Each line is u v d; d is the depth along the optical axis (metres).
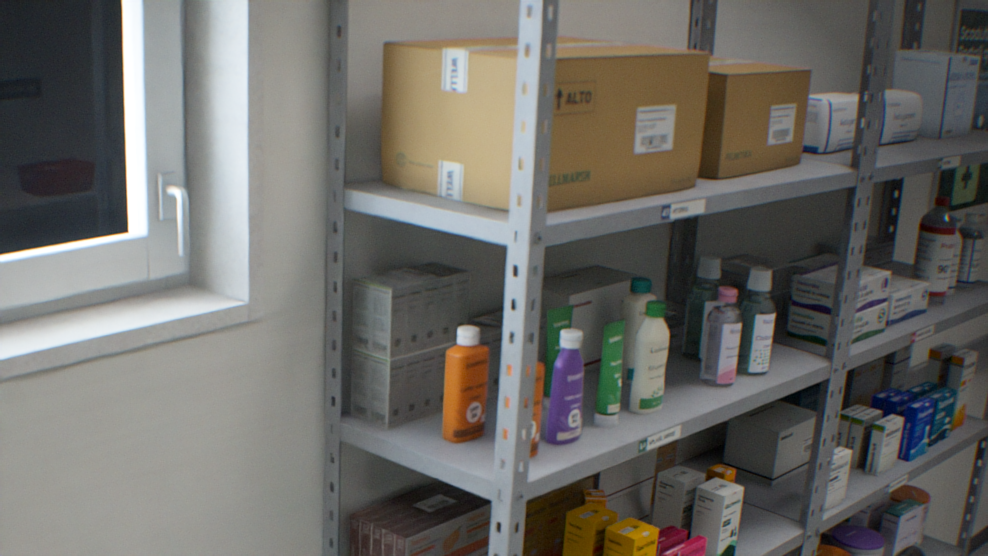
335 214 2.035
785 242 3.065
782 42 2.801
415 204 1.911
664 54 1.936
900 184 3.335
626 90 1.902
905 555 2.275
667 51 1.982
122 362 1.880
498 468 1.931
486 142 1.861
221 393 2.025
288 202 1.995
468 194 1.914
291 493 2.196
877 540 3.120
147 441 1.956
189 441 2.011
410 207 1.920
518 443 1.900
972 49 3.494
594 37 2.360
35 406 1.802
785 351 2.594
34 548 1.875
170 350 1.932
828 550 3.065
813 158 2.483
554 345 2.194
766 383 2.403
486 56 1.817
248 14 1.827
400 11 2.023
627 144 1.943
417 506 2.294
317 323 2.116
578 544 2.365
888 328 2.783
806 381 2.478
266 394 2.089
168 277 2.061
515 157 1.751
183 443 2.005
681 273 2.767
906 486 3.437
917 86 2.884
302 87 1.942
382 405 2.129
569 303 2.318
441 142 1.925
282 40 1.888
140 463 1.960
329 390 2.158
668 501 2.541
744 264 2.788
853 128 2.585
